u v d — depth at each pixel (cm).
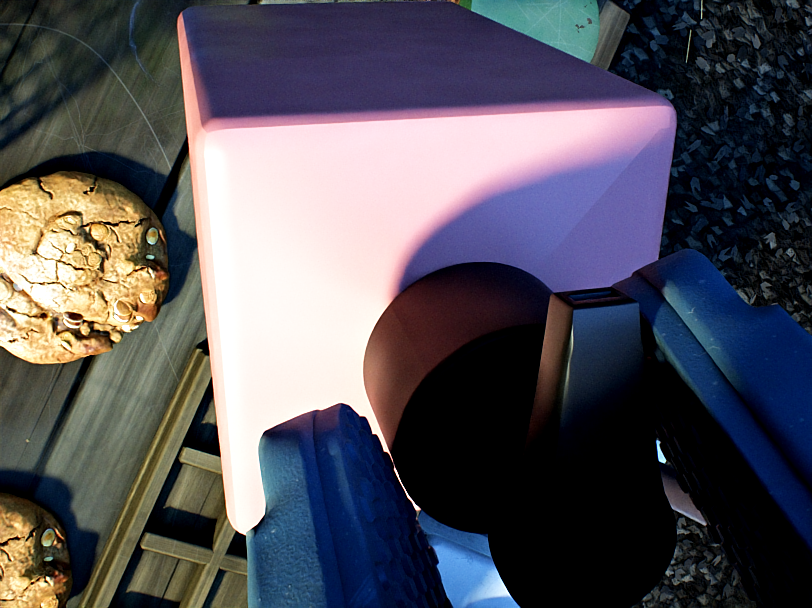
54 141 48.1
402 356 12.3
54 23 47.5
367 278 13.6
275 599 8.7
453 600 63.2
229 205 13.1
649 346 10.1
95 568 51.1
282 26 20.4
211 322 14.1
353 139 13.1
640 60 152.0
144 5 49.2
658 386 10.6
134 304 48.3
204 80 15.2
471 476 11.6
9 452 48.9
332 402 14.5
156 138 50.3
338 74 15.6
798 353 8.7
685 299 9.7
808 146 169.5
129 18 49.0
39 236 45.9
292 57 17.0
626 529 9.9
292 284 13.6
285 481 9.7
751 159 164.2
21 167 47.6
